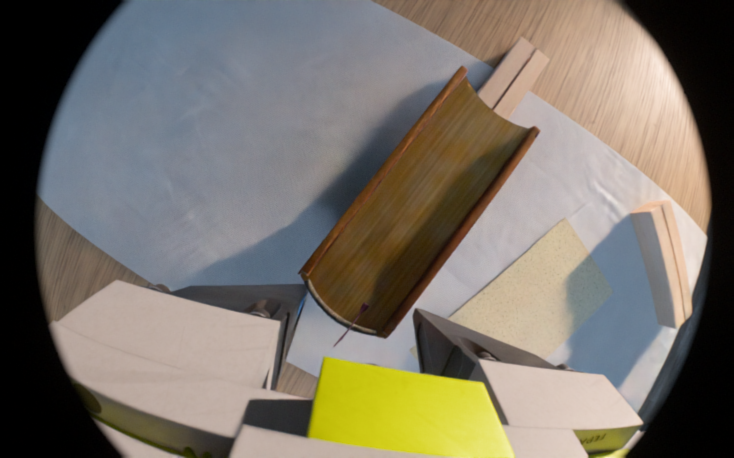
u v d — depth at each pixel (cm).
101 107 27.7
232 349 5.6
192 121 28.4
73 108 27.4
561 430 5.4
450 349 9.0
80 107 27.5
